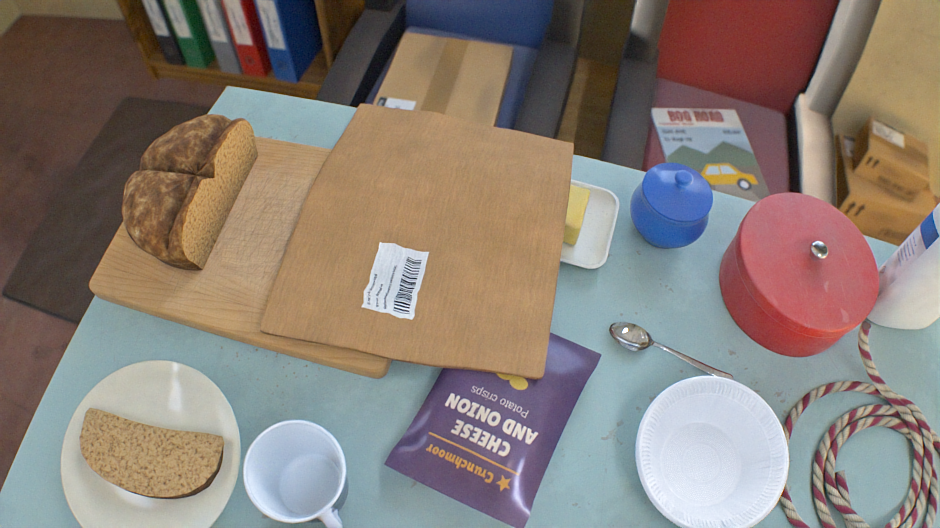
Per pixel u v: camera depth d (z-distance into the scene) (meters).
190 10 1.581
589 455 0.565
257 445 0.493
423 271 0.626
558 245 0.631
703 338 0.625
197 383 0.579
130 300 0.617
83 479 0.528
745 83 1.313
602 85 1.532
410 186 0.667
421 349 0.584
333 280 0.610
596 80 1.541
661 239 0.641
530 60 1.387
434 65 1.303
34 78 1.914
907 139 1.428
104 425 0.545
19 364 1.359
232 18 1.543
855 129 1.594
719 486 0.546
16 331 1.405
